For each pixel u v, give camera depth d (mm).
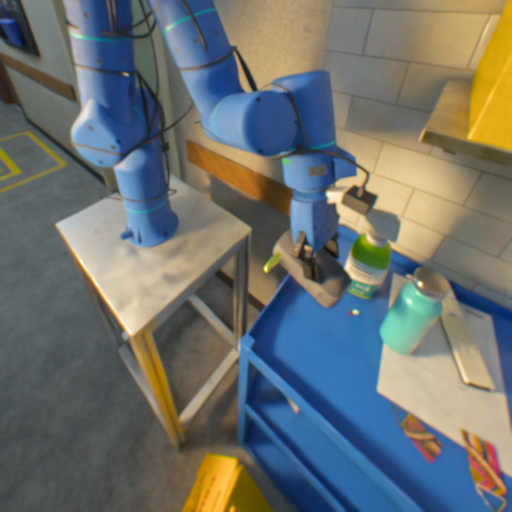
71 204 2200
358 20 615
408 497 398
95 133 522
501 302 656
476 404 508
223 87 478
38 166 2663
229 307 1497
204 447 1042
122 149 535
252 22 803
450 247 682
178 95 1182
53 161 2739
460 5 498
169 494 946
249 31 822
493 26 482
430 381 537
